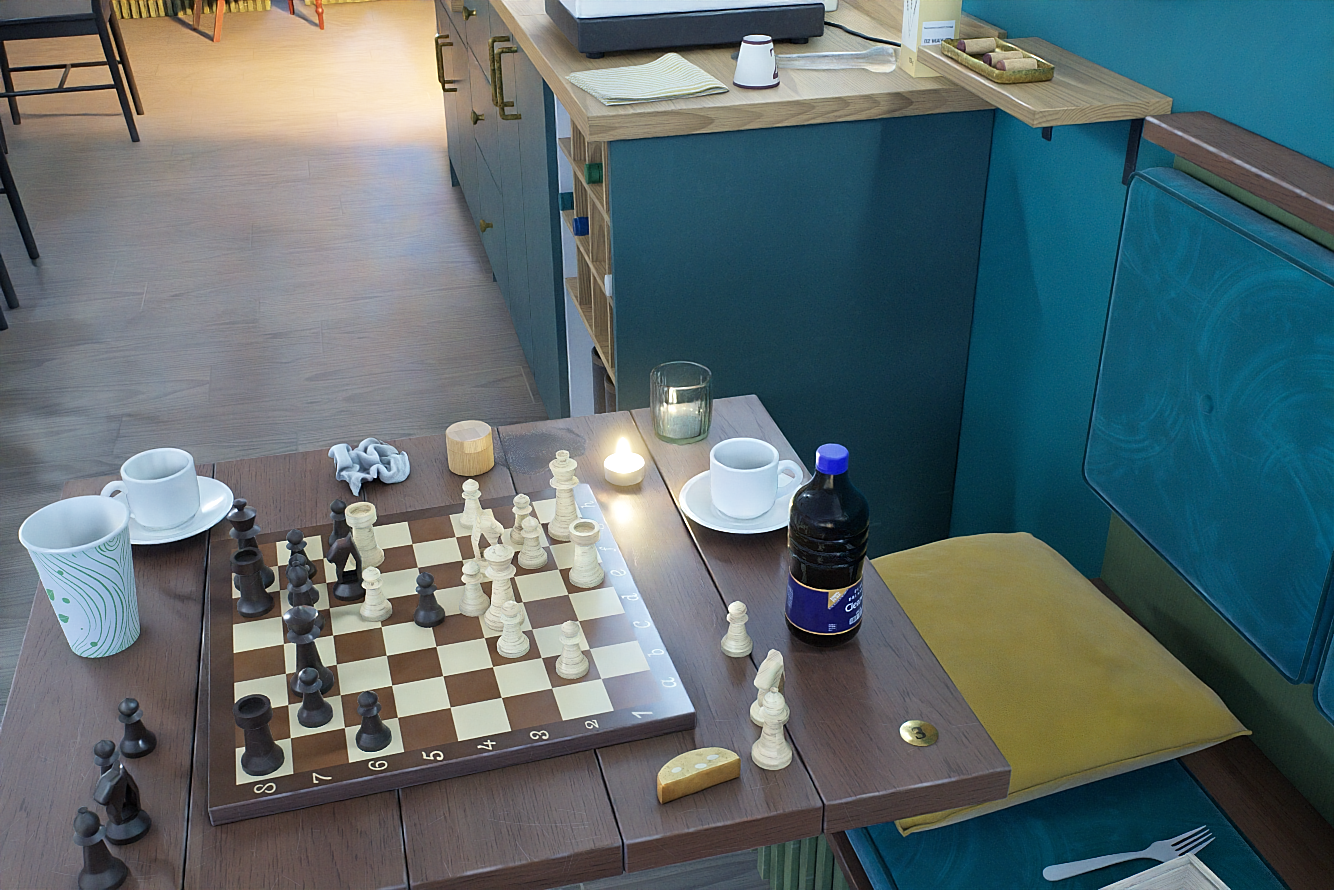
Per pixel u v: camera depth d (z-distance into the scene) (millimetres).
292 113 5190
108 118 5158
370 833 906
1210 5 1433
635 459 1314
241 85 5565
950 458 2198
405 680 1019
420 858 886
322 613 1094
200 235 4040
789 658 1063
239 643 1061
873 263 1992
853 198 1934
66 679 1051
